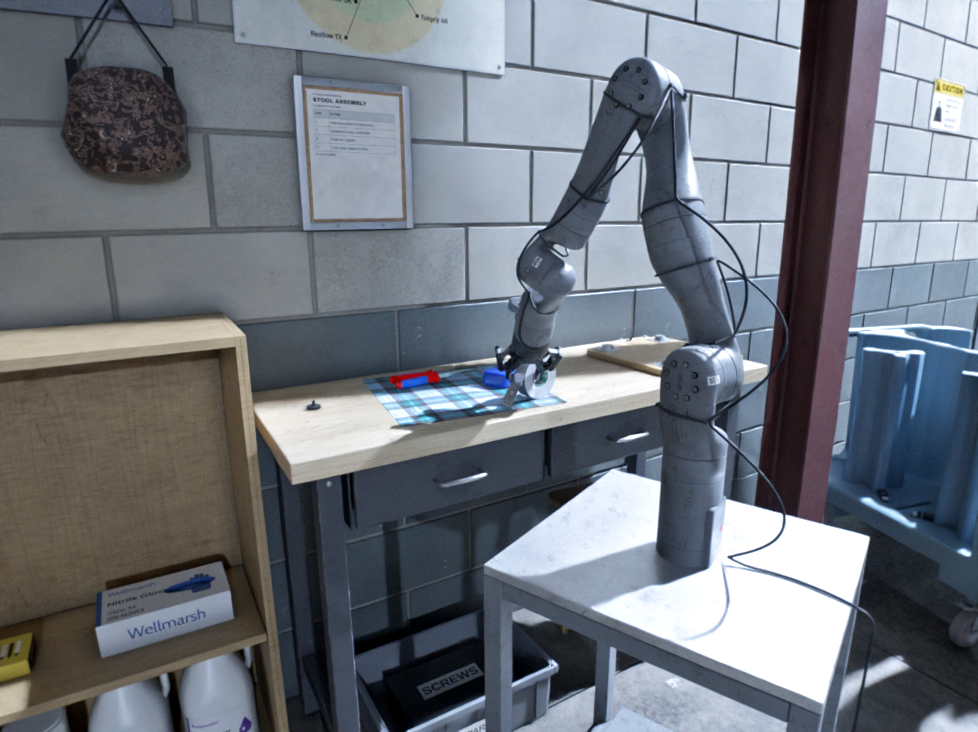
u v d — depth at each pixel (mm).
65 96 1111
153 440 1299
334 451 1053
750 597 834
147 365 1264
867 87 1640
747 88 2046
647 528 1020
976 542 1694
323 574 1123
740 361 870
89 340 1036
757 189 2173
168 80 1157
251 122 1286
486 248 1646
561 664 1738
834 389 1854
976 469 1752
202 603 1212
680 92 875
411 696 1499
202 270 1295
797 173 1785
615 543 974
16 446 1169
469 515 1802
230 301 1337
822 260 1797
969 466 1810
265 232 1347
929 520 1925
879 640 1817
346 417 1225
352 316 1489
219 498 1396
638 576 886
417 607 1765
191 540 1382
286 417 1224
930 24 2564
